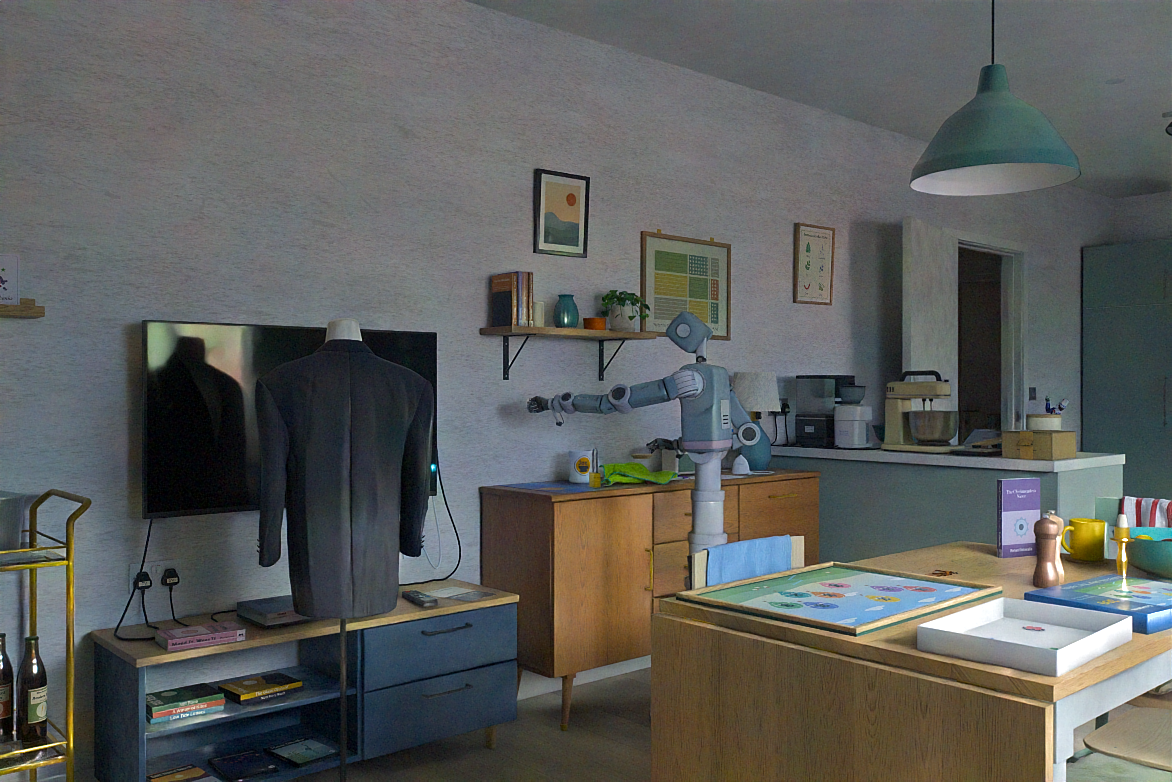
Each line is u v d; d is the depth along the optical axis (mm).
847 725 1692
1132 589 1976
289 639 2803
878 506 4327
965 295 8379
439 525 3614
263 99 3181
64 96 2803
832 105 5037
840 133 5220
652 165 4319
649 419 4309
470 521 3702
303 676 3086
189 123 3029
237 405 3020
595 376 4106
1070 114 5200
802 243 4968
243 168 3139
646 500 3692
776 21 3886
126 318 2912
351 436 2563
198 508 2944
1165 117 4976
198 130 3047
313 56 3292
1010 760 1482
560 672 3424
